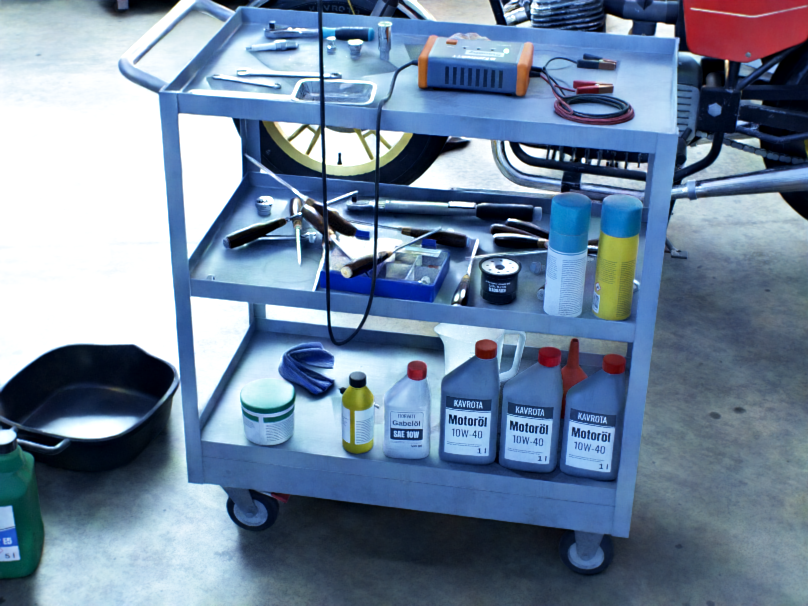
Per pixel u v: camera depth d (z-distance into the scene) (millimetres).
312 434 2516
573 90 2218
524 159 3581
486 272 2248
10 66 4767
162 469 2746
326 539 2564
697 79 3442
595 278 2231
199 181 3956
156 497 2667
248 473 2462
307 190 2660
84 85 4618
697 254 3607
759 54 3310
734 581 2480
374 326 3253
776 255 3609
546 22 3356
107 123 4328
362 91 2188
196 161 4081
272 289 2263
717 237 3696
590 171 3564
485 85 2201
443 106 2168
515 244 2422
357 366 2723
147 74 2152
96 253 3555
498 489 2379
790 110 3397
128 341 3174
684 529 2608
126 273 3463
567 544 2457
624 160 3560
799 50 3391
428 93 2217
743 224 3769
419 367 2378
